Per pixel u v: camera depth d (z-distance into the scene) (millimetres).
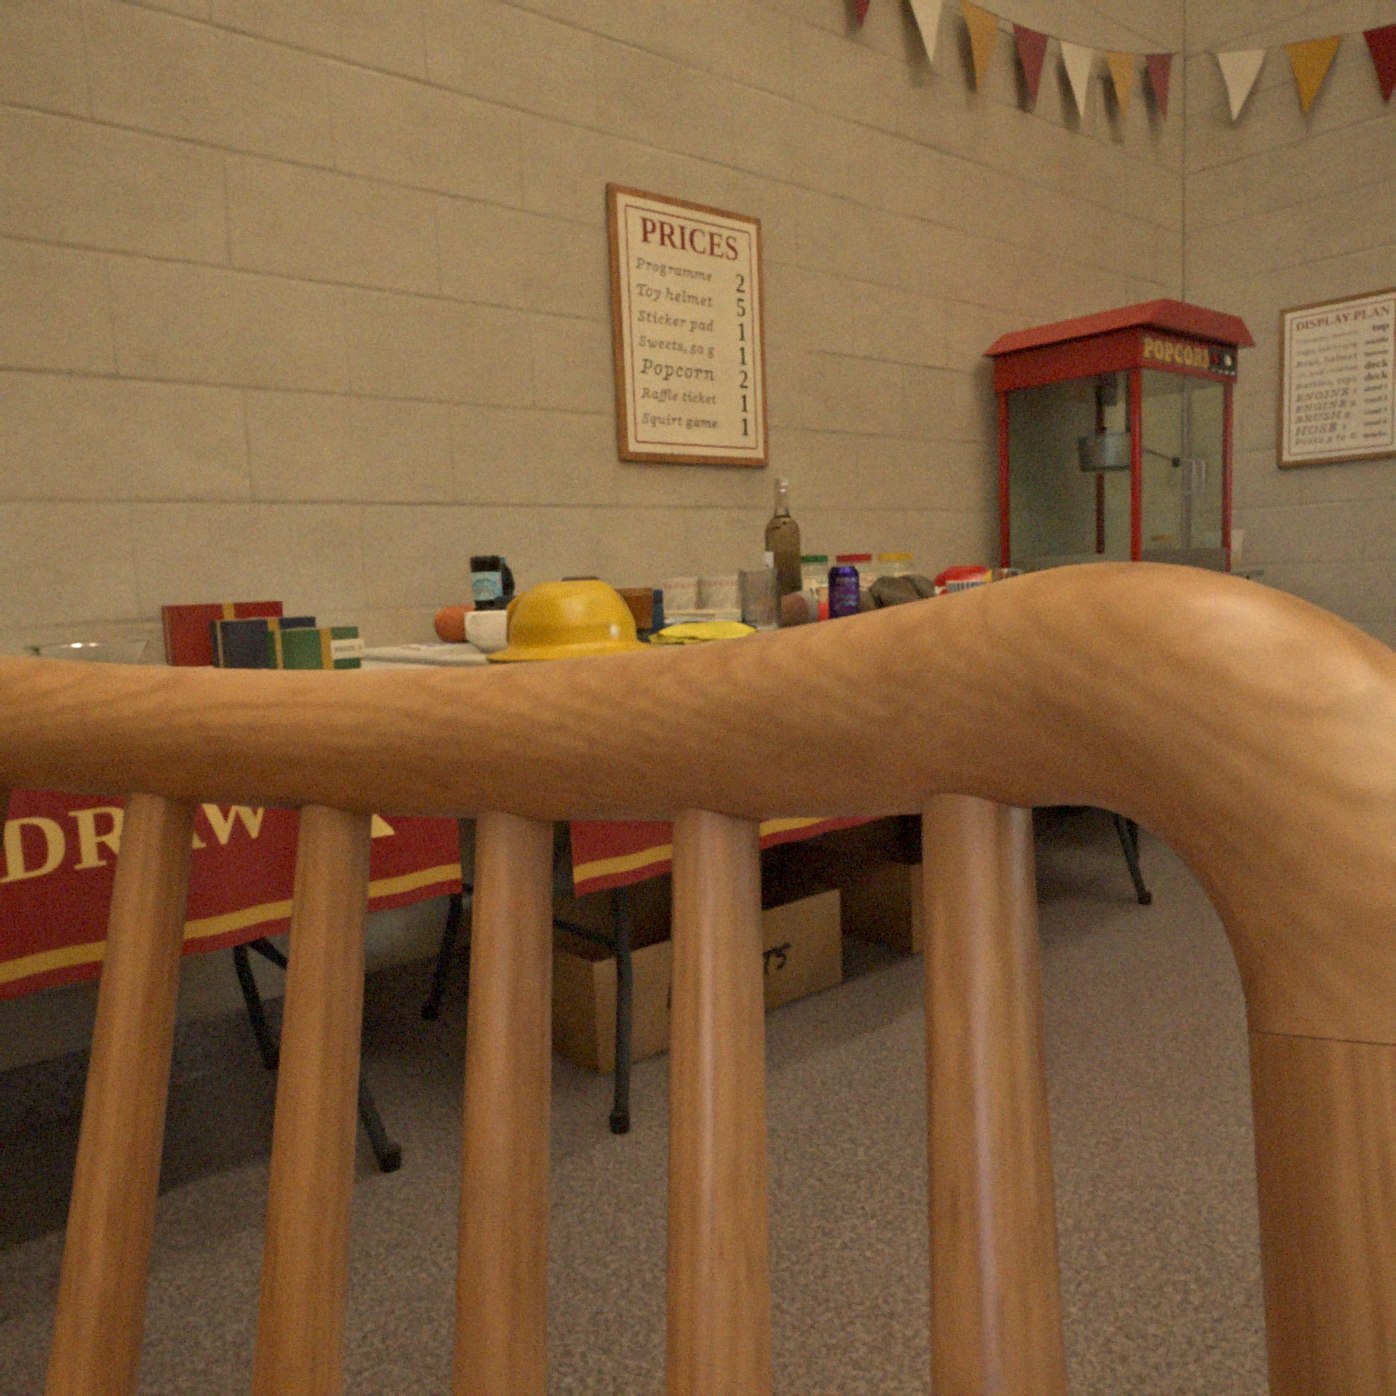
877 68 2998
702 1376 165
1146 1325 1245
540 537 2402
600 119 2440
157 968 240
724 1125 171
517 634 1666
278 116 2000
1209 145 4002
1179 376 3160
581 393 2449
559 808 197
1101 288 3769
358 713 216
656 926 2505
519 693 198
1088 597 127
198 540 1953
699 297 2626
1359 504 3750
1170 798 114
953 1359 133
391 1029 2172
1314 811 101
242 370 1985
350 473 2123
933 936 144
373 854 1533
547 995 207
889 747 146
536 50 2328
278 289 2017
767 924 2175
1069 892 2889
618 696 183
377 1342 1270
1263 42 3832
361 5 2085
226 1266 1425
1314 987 98
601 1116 1784
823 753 155
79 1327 231
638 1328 1275
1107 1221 1444
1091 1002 2163
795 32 2798
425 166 2185
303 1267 218
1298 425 3855
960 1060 138
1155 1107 1739
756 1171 172
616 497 2527
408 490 2200
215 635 1692
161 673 242
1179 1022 2053
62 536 1817
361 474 2137
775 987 2199
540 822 208
